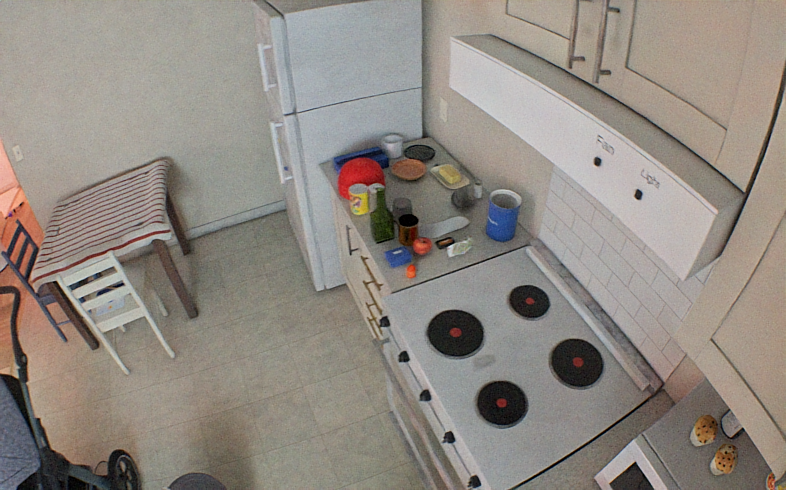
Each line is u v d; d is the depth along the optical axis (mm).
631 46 618
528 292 1459
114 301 2086
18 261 1959
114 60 2078
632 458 794
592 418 1104
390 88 2013
